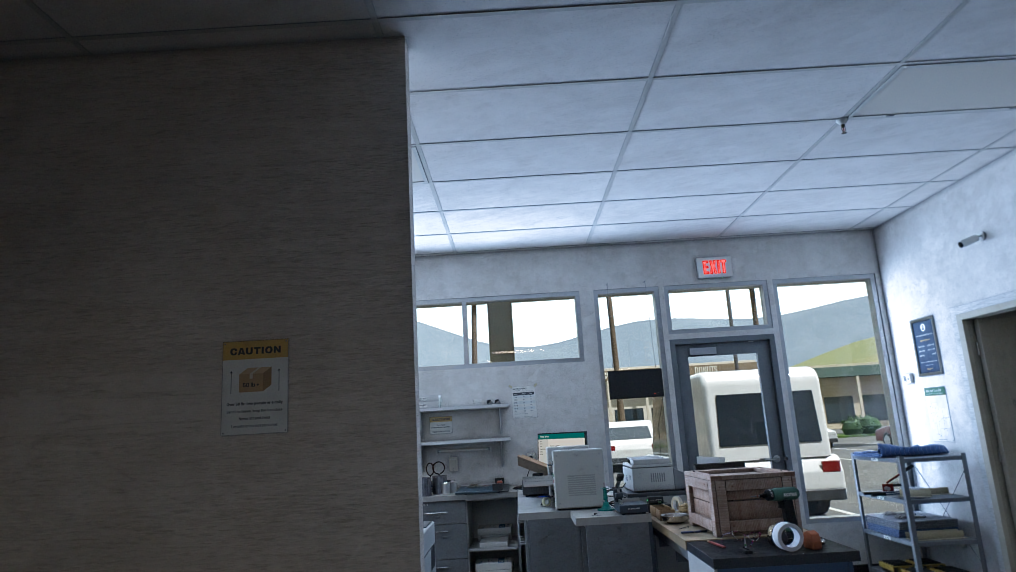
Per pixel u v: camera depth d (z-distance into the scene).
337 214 2.684
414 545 2.429
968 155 4.598
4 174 2.740
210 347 2.585
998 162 4.691
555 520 3.926
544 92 3.390
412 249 2.692
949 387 5.364
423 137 3.822
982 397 5.050
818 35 3.022
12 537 2.455
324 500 2.465
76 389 2.560
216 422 2.527
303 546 2.434
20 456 2.513
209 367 2.569
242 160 2.737
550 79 3.267
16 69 2.834
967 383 5.138
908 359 5.896
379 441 2.504
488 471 5.961
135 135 2.766
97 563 2.433
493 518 5.867
